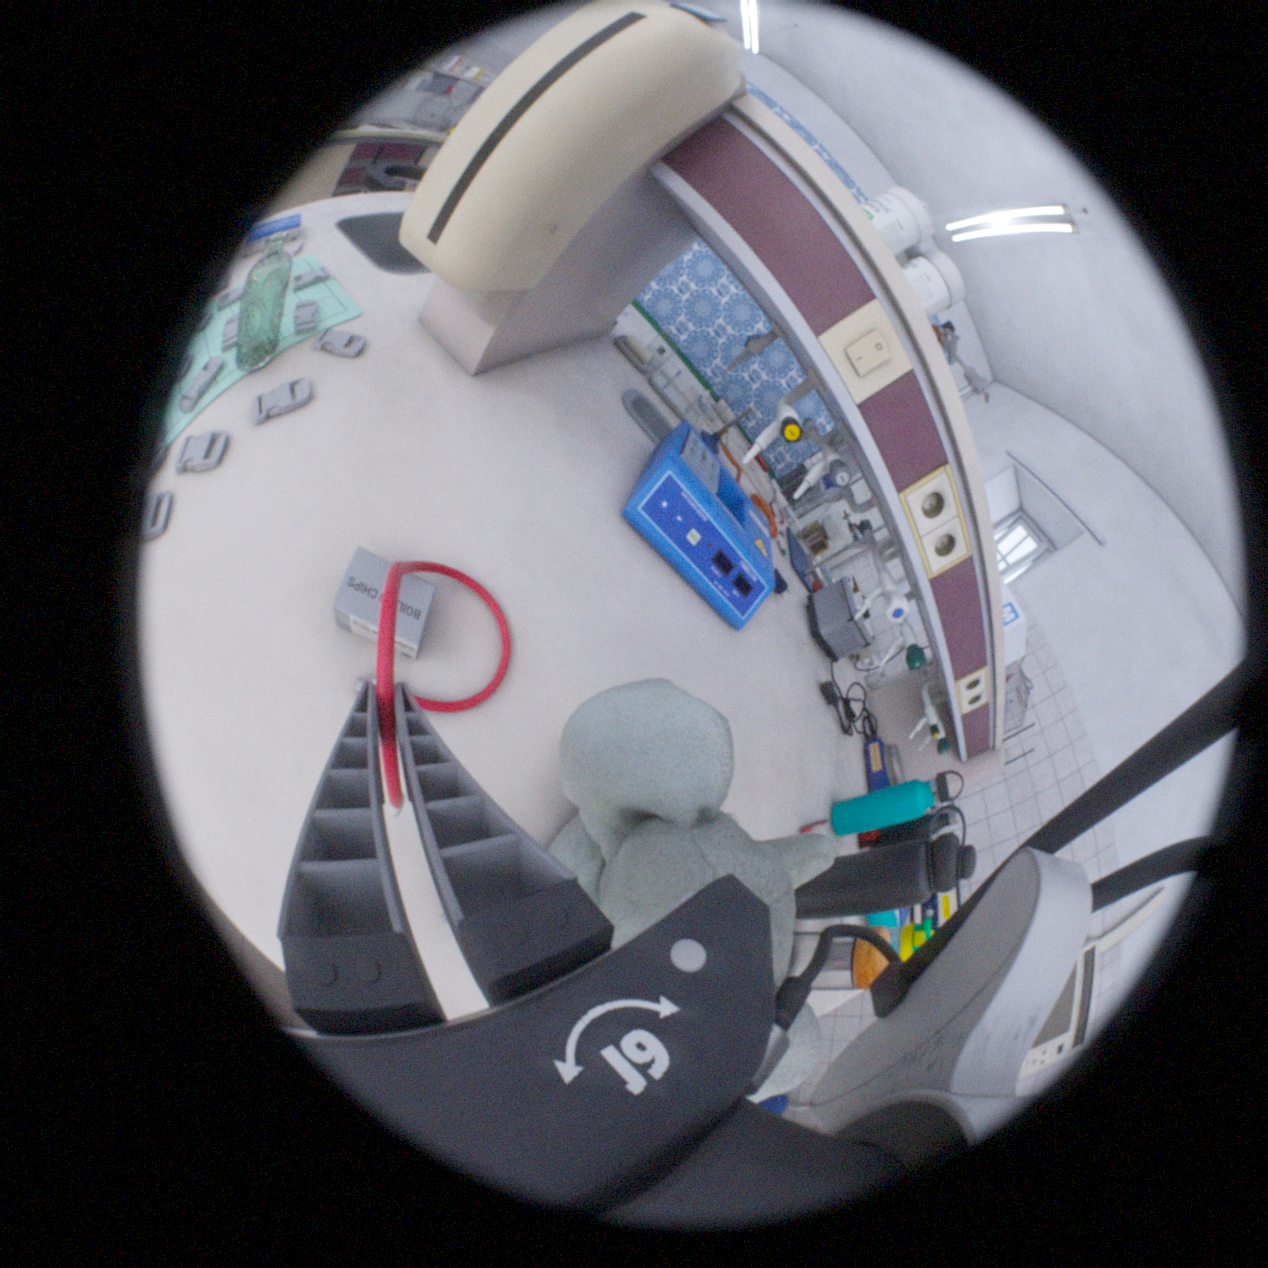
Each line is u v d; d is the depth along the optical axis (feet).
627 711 0.508
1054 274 2.258
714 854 0.390
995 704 2.026
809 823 1.731
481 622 0.813
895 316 0.841
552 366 1.497
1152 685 1.713
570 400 1.512
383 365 0.694
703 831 0.420
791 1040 0.222
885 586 1.658
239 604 0.247
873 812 1.771
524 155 0.296
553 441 1.306
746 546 1.698
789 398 1.439
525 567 0.994
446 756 0.241
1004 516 7.738
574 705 0.954
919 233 0.848
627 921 0.328
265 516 0.329
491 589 0.871
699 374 3.790
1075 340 2.996
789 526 4.025
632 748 0.484
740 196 0.678
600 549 1.300
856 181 5.526
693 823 0.425
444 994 0.315
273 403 0.308
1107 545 3.436
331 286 0.431
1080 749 2.785
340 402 0.546
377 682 0.272
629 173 0.541
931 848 0.992
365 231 0.593
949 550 1.389
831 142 4.586
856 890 1.066
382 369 0.690
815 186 0.588
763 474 4.021
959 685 1.950
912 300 0.753
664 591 1.524
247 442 0.250
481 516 0.917
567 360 1.632
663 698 0.491
